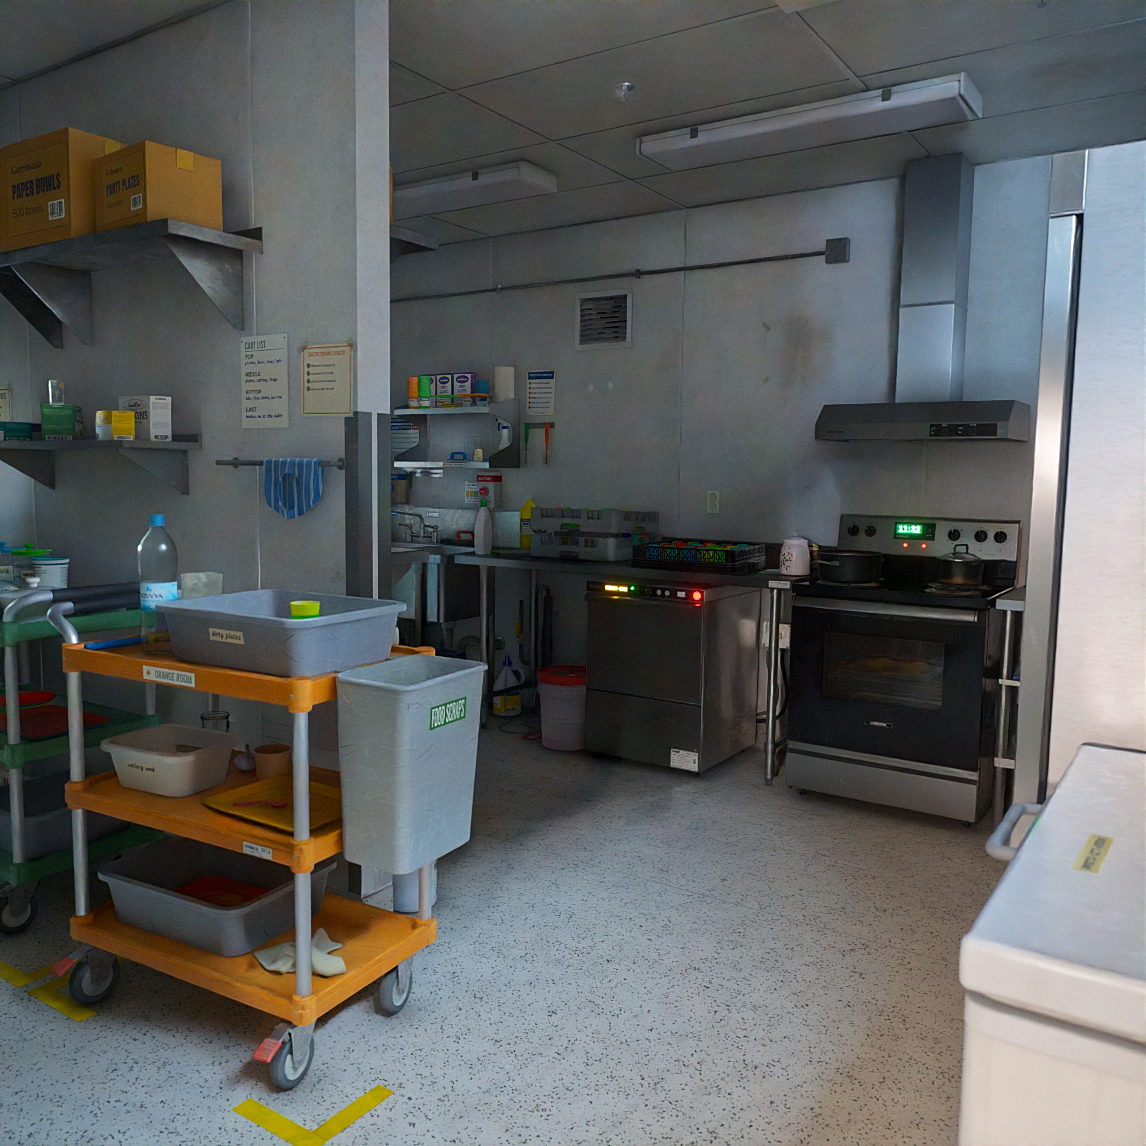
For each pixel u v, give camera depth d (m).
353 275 2.602
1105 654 1.892
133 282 3.135
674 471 5.056
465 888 3.212
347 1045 2.329
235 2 2.774
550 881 3.277
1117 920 1.105
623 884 3.262
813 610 4.032
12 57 3.208
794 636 4.090
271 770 2.553
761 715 4.892
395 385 6.074
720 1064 2.276
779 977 2.673
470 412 5.407
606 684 4.602
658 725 4.469
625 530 4.770
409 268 5.940
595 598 4.563
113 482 3.279
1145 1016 0.966
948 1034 2.412
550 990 2.589
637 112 3.614
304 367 2.727
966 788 3.756
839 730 4.014
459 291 5.741
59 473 3.456
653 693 4.466
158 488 3.144
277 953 2.344
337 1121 2.057
